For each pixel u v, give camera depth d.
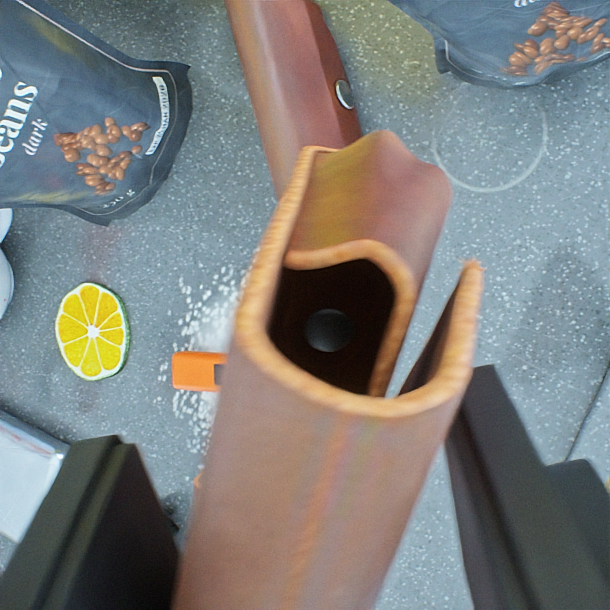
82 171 0.340
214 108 0.390
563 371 0.320
